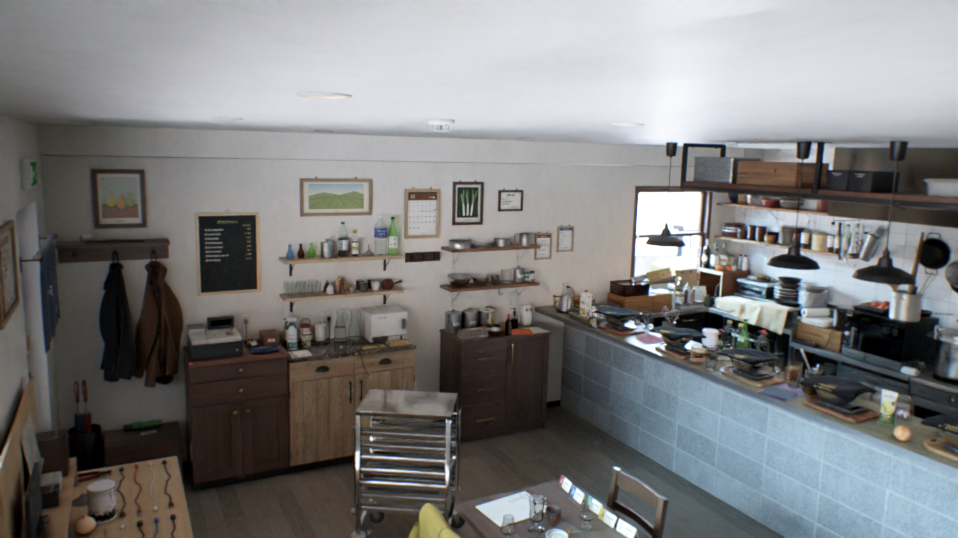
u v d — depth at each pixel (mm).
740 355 4433
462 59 911
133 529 2940
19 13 663
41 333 4143
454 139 5609
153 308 4694
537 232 6246
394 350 5273
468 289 5753
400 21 657
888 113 1695
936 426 3306
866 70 922
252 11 626
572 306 6127
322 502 4709
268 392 4895
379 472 4040
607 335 5413
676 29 663
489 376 5723
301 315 5363
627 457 5533
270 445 4966
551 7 579
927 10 556
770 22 619
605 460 5470
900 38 682
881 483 3829
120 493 3241
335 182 5327
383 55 891
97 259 4647
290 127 3874
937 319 5415
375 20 655
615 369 5868
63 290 4601
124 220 4698
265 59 959
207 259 4973
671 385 5273
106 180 4615
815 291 6314
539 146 5986
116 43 843
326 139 5136
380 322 5347
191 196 4879
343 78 1186
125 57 975
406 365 5360
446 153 5595
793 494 4343
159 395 4972
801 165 4237
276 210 5161
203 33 753
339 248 5295
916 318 5268
